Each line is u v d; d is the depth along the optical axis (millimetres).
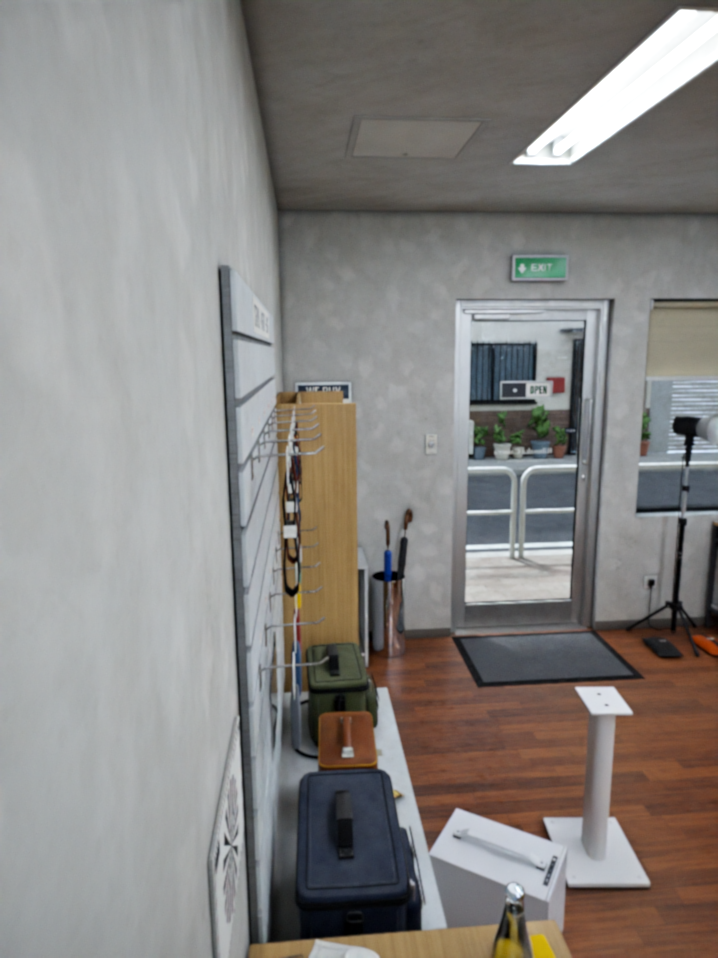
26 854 273
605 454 4052
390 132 2361
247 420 1095
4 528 260
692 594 4277
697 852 2367
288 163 2740
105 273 403
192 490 693
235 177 1249
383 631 3873
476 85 1957
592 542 4215
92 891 352
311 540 2380
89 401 367
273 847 1505
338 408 2300
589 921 2085
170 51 630
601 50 1737
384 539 4030
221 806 816
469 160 2721
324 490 2350
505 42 1687
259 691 1209
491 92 2011
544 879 1868
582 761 2899
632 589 4234
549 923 1150
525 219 3750
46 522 302
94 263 382
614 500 4111
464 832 2019
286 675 2468
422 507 4013
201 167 814
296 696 1208
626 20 1581
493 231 3748
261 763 1214
